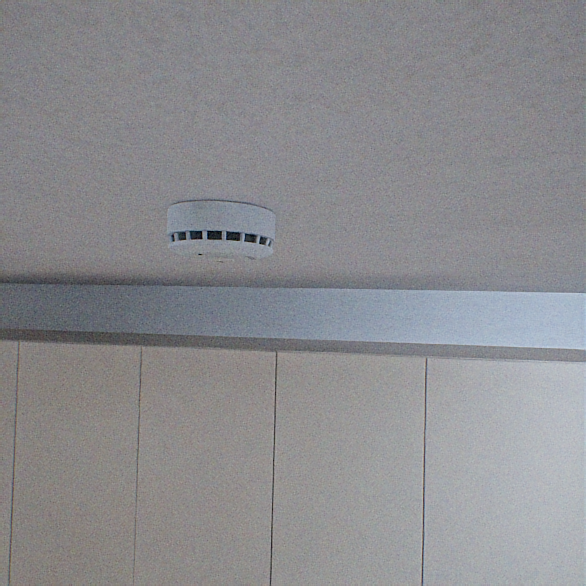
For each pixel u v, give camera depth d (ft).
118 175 1.089
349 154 0.903
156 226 1.768
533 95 0.642
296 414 4.356
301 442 4.341
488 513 4.058
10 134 0.841
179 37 0.526
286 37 0.520
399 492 4.185
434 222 1.554
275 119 0.746
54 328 6.963
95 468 4.671
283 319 6.400
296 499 4.334
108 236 2.054
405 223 1.585
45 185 1.197
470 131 0.774
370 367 4.258
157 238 2.078
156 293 6.714
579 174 0.992
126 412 4.634
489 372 4.089
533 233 1.712
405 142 0.832
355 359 4.282
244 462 4.424
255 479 4.402
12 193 1.293
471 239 1.886
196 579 4.468
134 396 4.625
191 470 4.507
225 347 4.640
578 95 0.639
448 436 4.130
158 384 4.587
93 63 0.587
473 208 1.335
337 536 4.263
